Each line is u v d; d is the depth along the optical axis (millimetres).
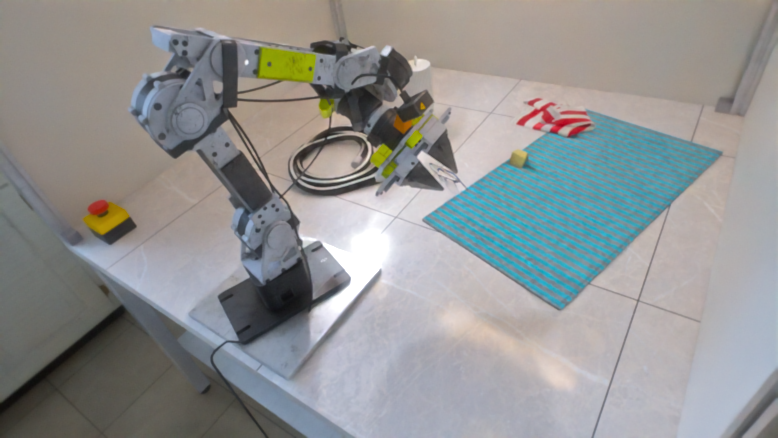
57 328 1515
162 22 1084
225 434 1370
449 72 1423
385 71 700
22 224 1342
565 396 611
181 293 851
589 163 977
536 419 593
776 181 488
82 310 1569
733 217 695
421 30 1410
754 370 344
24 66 891
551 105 1168
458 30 1339
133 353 1644
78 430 1444
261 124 1326
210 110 539
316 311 759
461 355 678
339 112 742
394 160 712
